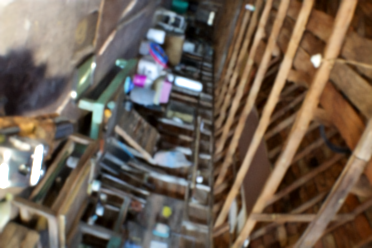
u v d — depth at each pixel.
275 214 3.696
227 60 10.304
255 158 4.667
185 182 6.625
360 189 2.094
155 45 7.341
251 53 6.513
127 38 5.340
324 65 2.821
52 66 2.496
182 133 8.517
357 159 1.894
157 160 6.569
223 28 14.563
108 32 3.940
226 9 15.291
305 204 4.399
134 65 4.936
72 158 3.266
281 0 4.826
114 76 5.206
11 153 1.168
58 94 2.833
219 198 6.420
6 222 2.170
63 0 2.271
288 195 4.995
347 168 1.969
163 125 8.623
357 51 2.365
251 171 4.683
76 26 2.768
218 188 6.541
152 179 6.571
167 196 6.102
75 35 2.821
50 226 2.341
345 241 3.477
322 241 3.797
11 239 2.076
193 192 6.200
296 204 4.698
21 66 1.935
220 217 5.433
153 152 7.182
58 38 2.439
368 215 3.483
